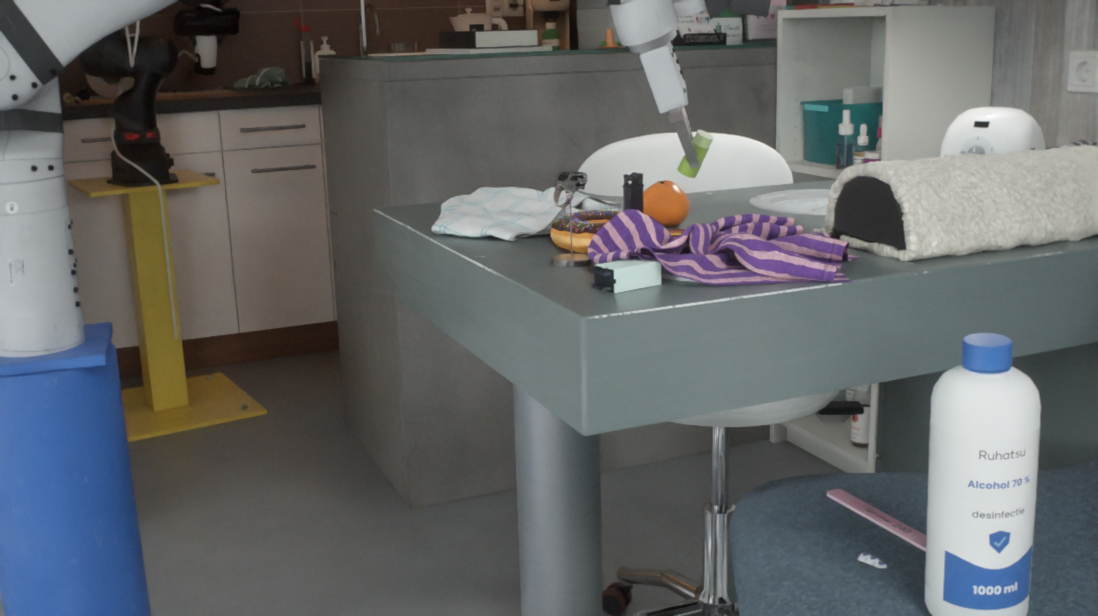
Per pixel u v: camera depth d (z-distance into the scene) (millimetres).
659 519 2403
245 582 2171
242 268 3523
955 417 886
